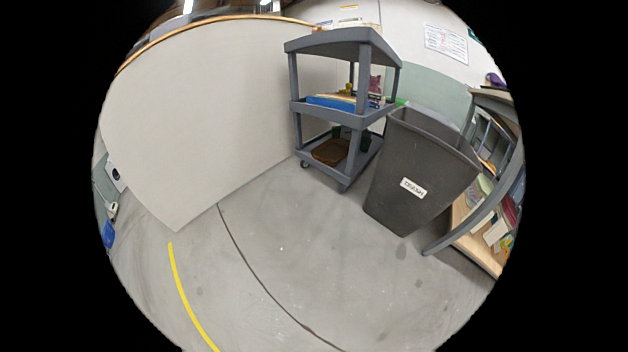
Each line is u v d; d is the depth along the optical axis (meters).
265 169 1.003
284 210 0.742
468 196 0.355
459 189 0.223
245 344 0.161
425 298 0.251
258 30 0.395
